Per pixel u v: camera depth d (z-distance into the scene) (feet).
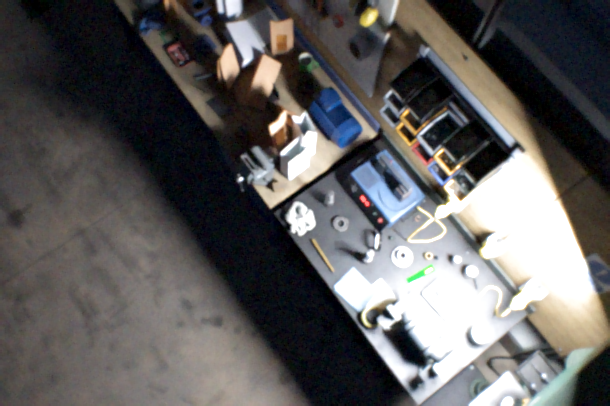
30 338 12.158
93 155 13.467
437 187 9.856
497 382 9.128
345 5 8.576
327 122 10.062
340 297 9.570
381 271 9.718
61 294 12.454
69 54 14.293
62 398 11.799
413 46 7.860
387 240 9.887
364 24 7.805
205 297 12.484
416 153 8.252
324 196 10.116
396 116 8.511
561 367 11.194
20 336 12.167
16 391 11.827
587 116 6.121
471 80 7.179
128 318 12.319
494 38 7.685
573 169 6.517
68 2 14.765
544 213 7.540
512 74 7.806
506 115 6.990
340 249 9.824
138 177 13.315
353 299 9.534
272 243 12.881
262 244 12.870
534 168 7.142
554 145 6.553
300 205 9.945
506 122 7.074
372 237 9.899
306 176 10.227
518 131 6.974
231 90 10.734
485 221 9.088
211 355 12.110
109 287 12.517
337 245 9.845
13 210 13.021
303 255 12.123
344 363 12.103
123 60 14.265
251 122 10.537
